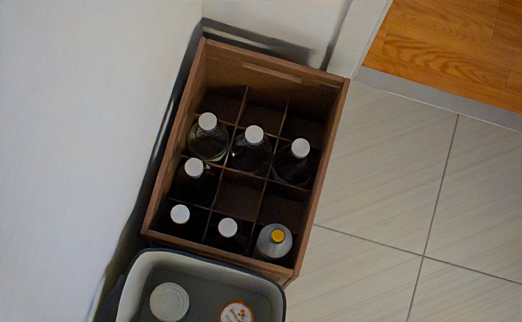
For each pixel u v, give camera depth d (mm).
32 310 1008
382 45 2059
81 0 843
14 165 779
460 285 1944
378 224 1956
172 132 1614
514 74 2081
